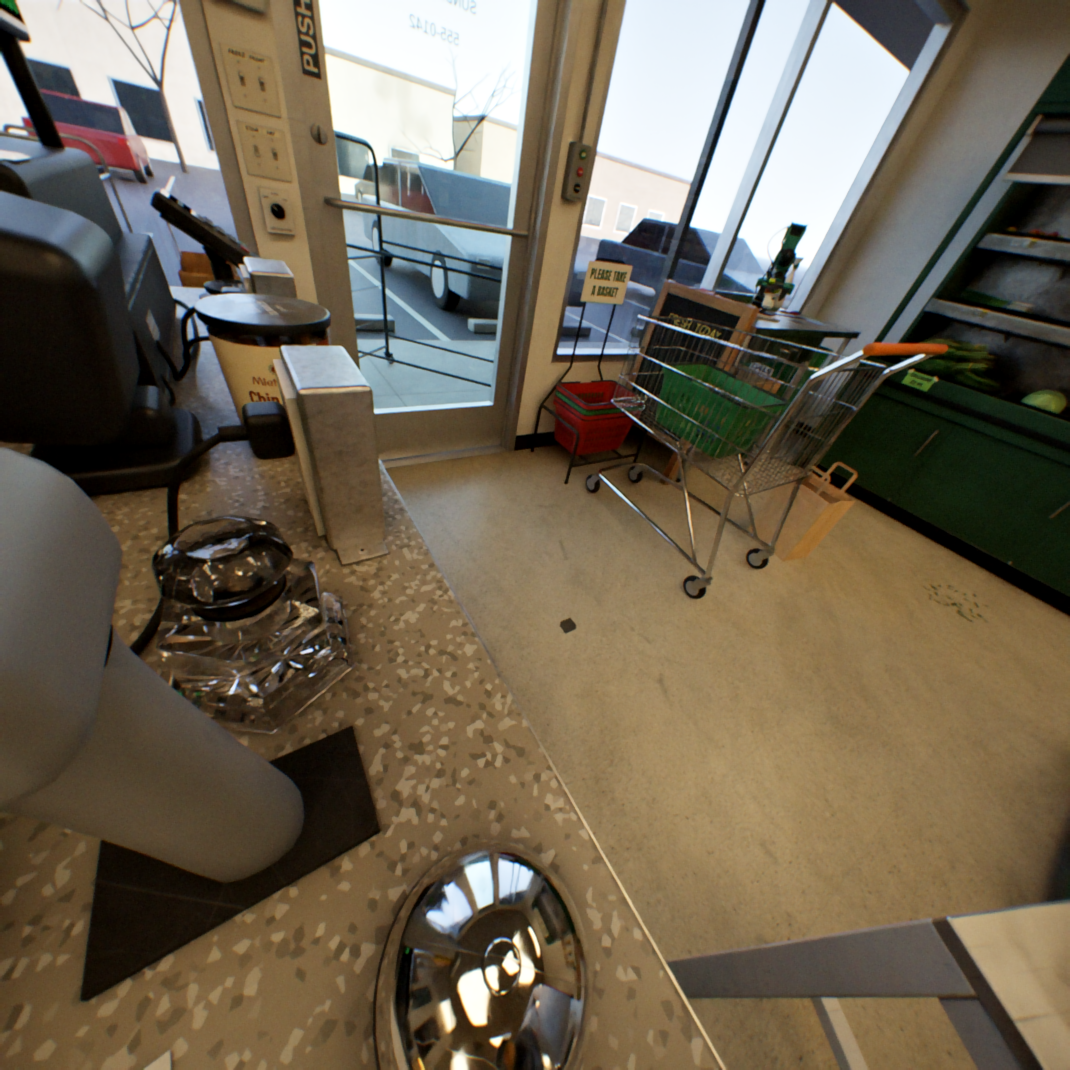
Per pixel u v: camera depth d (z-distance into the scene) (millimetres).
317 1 1082
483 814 203
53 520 80
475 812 203
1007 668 1639
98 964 145
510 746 231
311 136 1229
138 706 99
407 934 141
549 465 2309
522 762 225
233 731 213
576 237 1800
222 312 337
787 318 2283
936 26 2170
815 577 1901
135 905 158
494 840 196
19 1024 136
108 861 166
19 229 232
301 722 222
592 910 182
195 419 399
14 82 457
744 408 1383
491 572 1578
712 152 3764
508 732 236
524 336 1946
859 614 1747
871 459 2501
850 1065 660
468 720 238
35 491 81
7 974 143
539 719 1158
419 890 156
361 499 306
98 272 264
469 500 1920
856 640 1620
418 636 276
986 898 996
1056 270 2155
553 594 1542
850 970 329
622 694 1263
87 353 262
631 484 2295
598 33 1358
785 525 1928
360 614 282
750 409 1386
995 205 2290
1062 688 1602
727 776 1121
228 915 160
